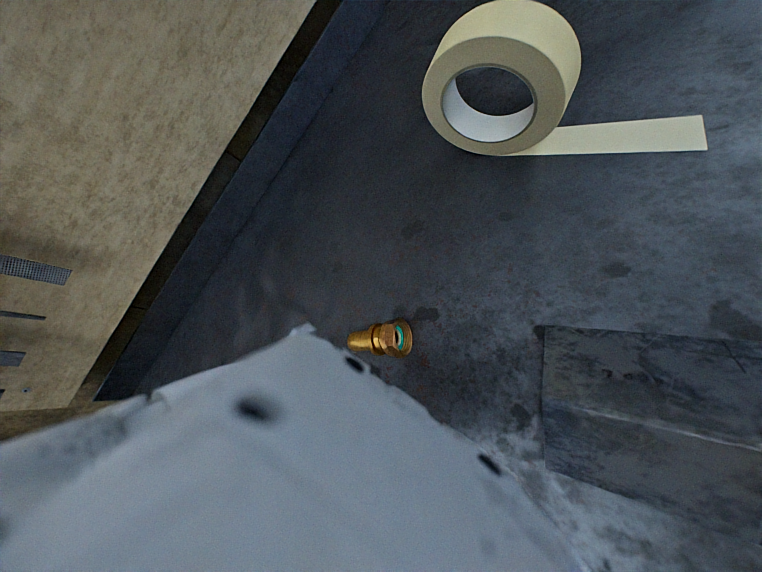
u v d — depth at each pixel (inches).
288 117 14.65
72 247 11.63
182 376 14.83
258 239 14.67
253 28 11.19
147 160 11.51
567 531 4.50
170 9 9.66
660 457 3.58
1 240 10.32
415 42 11.77
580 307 5.36
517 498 2.03
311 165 13.79
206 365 13.62
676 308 4.58
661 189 5.20
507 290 6.27
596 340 4.79
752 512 3.28
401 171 9.68
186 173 12.55
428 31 11.45
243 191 15.37
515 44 4.70
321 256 10.87
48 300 12.14
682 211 4.92
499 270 6.53
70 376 14.44
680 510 3.79
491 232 6.95
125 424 2.46
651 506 4.02
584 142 6.30
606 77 6.48
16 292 11.37
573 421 4.05
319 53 13.87
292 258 12.08
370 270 9.04
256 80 12.19
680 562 3.78
